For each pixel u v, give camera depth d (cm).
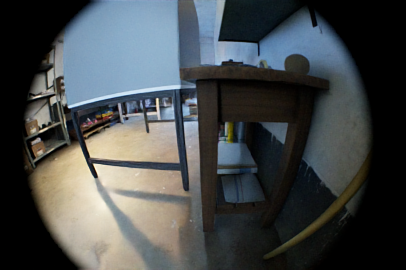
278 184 46.7
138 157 140.4
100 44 55.0
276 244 47.1
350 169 19.5
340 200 14.7
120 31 52.0
